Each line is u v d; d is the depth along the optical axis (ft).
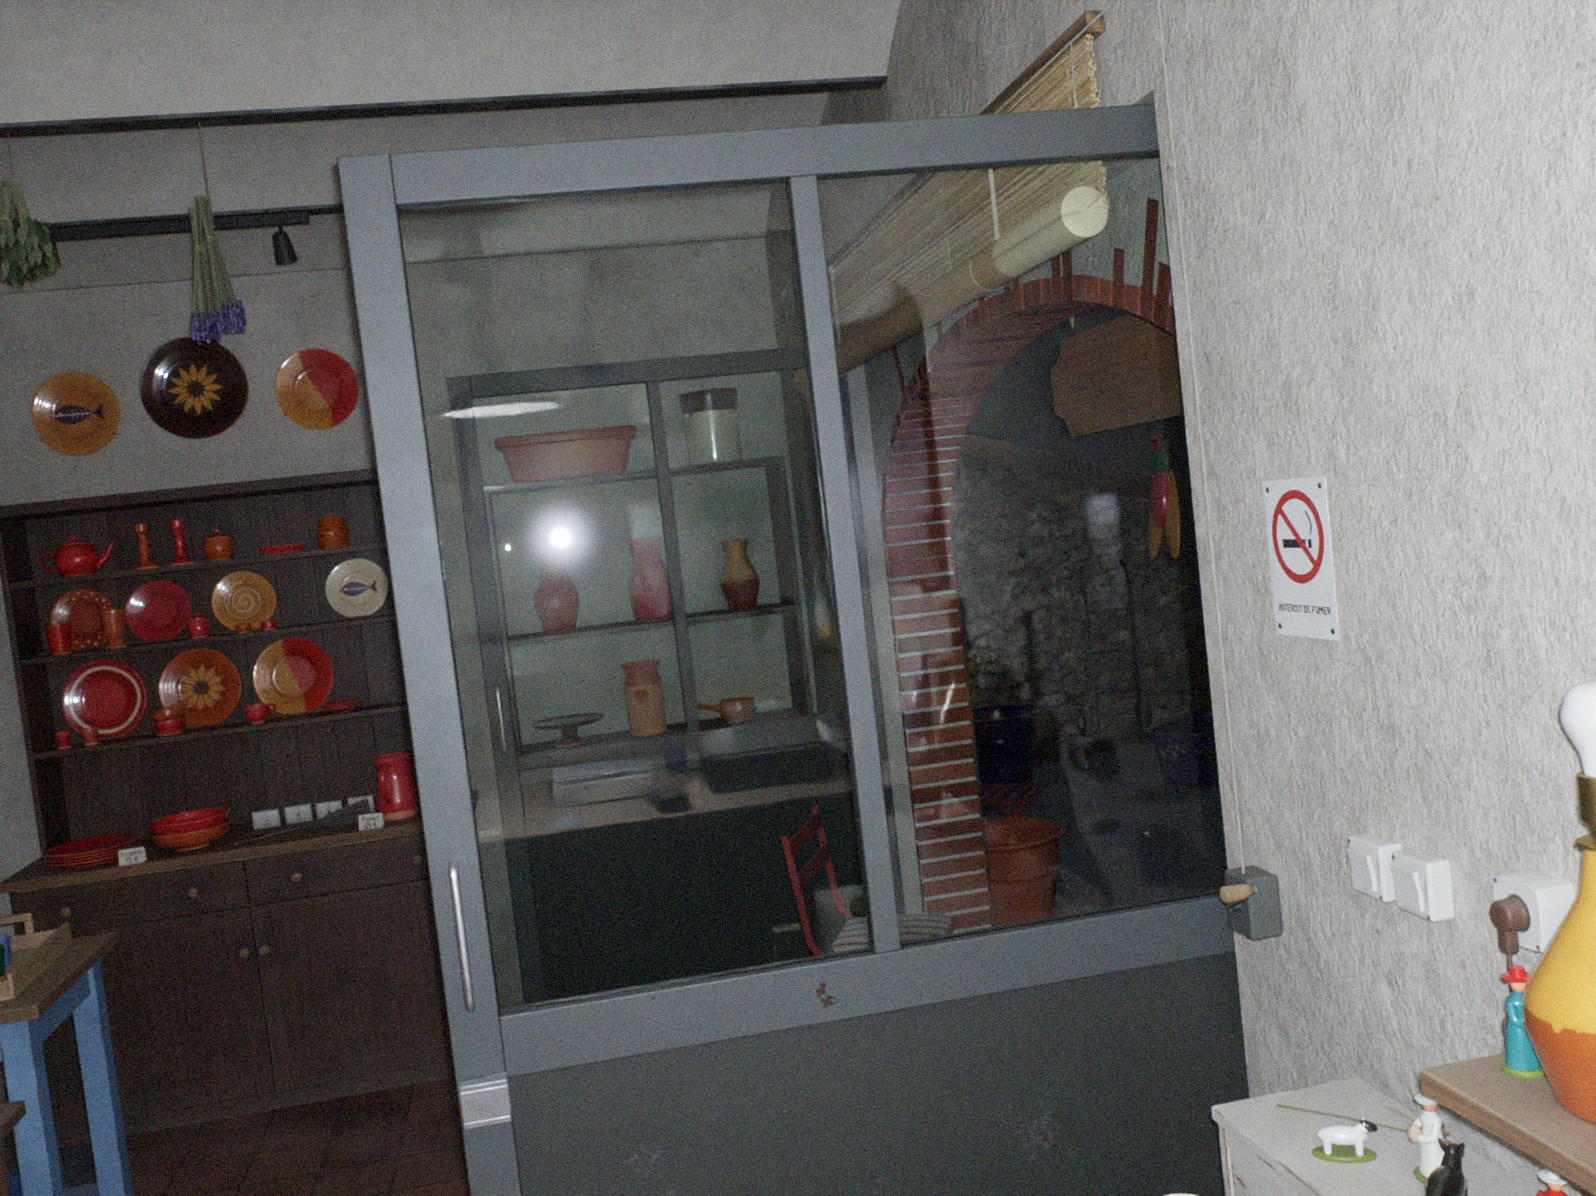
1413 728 5.325
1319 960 6.209
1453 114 4.694
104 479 15.551
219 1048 14.499
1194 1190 7.120
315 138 12.333
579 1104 6.567
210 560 15.256
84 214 12.609
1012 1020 6.918
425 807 6.350
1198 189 6.437
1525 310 4.475
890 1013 6.809
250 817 15.919
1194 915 7.012
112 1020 14.293
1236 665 6.629
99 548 15.516
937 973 6.794
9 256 9.802
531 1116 6.531
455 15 9.812
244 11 9.440
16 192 9.935
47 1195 9.573
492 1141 6.459
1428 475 5.054
